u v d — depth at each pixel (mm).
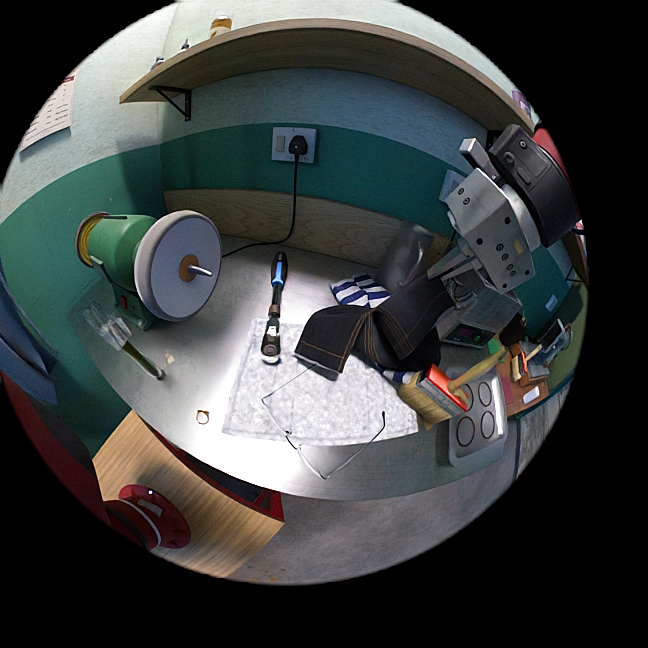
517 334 264
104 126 176
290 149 322
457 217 99
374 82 188
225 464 138
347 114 267
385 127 258
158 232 145
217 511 136
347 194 397
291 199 432
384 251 440
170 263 175
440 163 255
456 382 137
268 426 184
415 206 350
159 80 148
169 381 212
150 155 399
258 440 171
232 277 407
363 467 137
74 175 171
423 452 132
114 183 318
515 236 55
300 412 201
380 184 352
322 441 170
